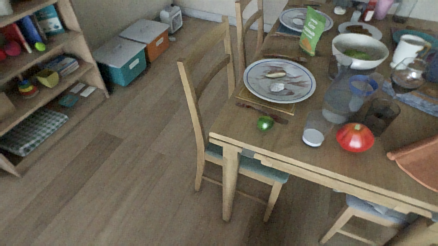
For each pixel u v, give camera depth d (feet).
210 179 4.380
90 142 5.696
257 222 4.516
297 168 2.542
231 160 3.131
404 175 2.369
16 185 4.947
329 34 4.181
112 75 6.874
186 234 4.359
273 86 3.104
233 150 2.975
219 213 4.620
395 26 4.398
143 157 5.438
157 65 7.755
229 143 2.731
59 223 4.458
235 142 2.655
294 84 3.212
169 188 4.948
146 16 8.735
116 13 7.452
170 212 4.621
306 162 2.456
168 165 5.309
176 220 4.522
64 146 5.610
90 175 5.122
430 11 7.024
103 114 6.300
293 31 4.205
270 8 8.659
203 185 5.002
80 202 4.728
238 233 4.382
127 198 4.795
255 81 3.218
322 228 4.458
